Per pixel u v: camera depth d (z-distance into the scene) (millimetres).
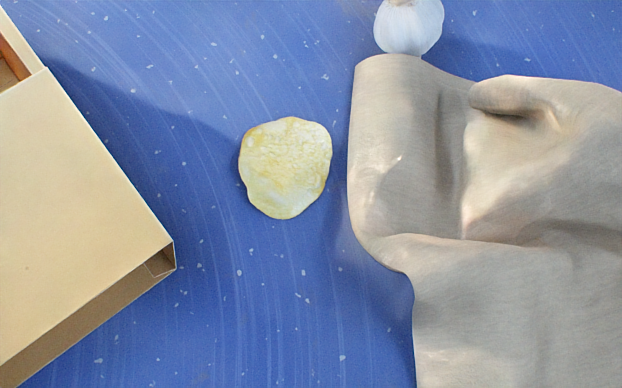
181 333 520
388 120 569
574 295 552
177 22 606
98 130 567
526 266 509
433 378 513
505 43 628
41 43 588
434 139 582
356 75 596
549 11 643
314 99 593
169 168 561
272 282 538
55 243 481
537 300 518
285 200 555
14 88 516
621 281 557
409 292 545
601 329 542
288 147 568
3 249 477
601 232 543
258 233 550
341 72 603
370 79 584
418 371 517
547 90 524
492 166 543
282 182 558
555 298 537
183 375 510
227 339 521
